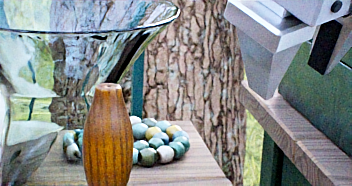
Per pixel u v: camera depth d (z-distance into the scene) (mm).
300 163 655
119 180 433
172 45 2164
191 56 2193
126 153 430
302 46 716
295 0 381
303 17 381
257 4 398
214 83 2266
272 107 741
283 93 763
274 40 385
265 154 812
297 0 380
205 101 2250
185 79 2196
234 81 2343
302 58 716
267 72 413
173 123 875
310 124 702
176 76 2182
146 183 722
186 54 2185
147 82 2177
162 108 2192
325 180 604
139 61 1156
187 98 2208
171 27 2153
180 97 2196
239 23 397
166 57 2163
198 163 772
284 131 692
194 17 2176
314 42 462
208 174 748
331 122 660
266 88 424
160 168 756
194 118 2227
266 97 431
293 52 412
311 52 463
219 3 2229
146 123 831
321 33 454
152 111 2195
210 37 2227
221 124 2309
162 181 728
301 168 653
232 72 2318
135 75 1161
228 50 2289
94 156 427
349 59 626
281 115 721
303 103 716
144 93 2185
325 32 452
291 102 744
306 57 708
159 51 2159
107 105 423
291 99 743
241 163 2395
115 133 424
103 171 428
